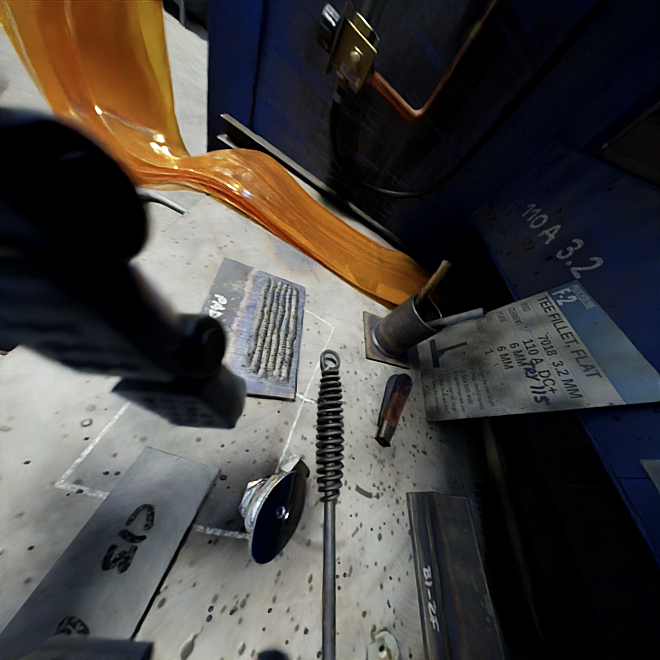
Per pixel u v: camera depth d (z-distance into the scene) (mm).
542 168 344
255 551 92
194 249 226
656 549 147
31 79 1187
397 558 188
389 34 292
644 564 375
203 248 233
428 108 307
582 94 314
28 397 124
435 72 314
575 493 473
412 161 401
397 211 477
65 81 1300
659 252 198
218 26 300
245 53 317
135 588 110
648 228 211
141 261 192
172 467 137
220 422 51
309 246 336
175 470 137
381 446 233
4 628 92
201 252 229
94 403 136
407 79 322
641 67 273
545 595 204
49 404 127
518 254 323
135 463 130
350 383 252
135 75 1672
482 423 299
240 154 394
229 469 156
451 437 301
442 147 380
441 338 336
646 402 169
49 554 105
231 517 145
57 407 128
